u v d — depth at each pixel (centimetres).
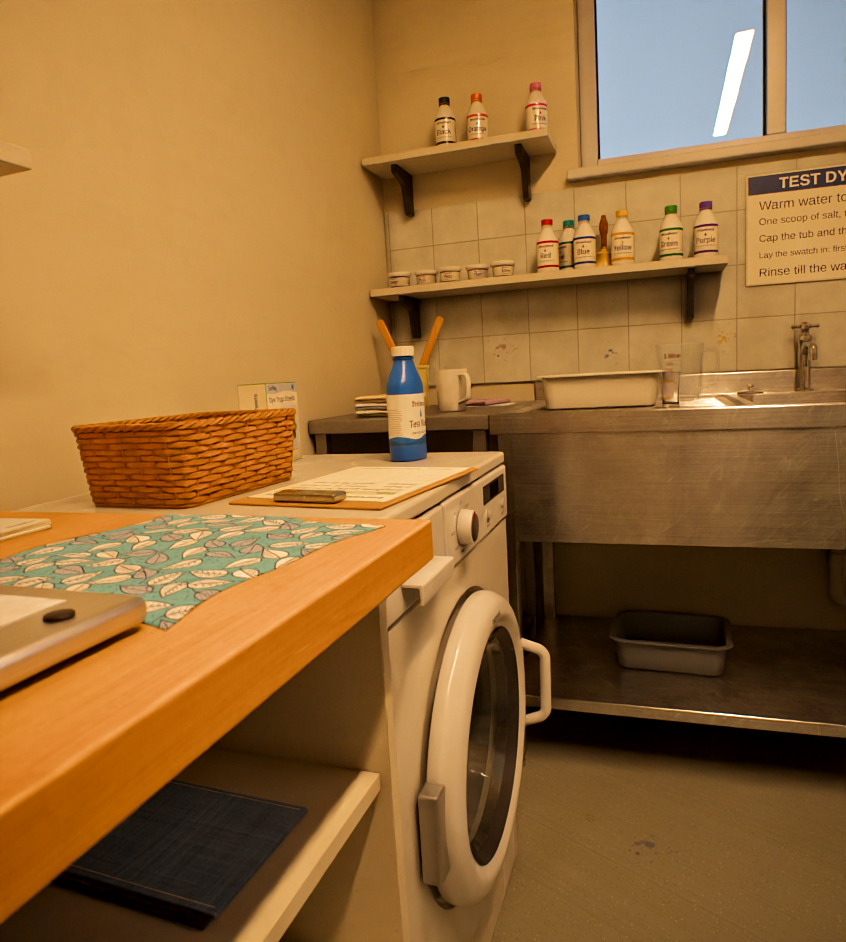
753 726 151.0
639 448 148.4
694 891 127.1
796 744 173.7
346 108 195.5
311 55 175.8
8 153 70.6
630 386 161.5
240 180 146.0
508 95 204.1
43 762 25.5
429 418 162.2
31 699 30.9
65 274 102.7
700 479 145.3
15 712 29.7
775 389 191.7
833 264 182.4
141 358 118.0
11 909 22.9
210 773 70.0
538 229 206.4
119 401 113.1
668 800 154.5
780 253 186.1
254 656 37.0
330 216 185.9
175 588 47.0
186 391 129.3
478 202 210.9
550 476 155.6
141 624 40.2
